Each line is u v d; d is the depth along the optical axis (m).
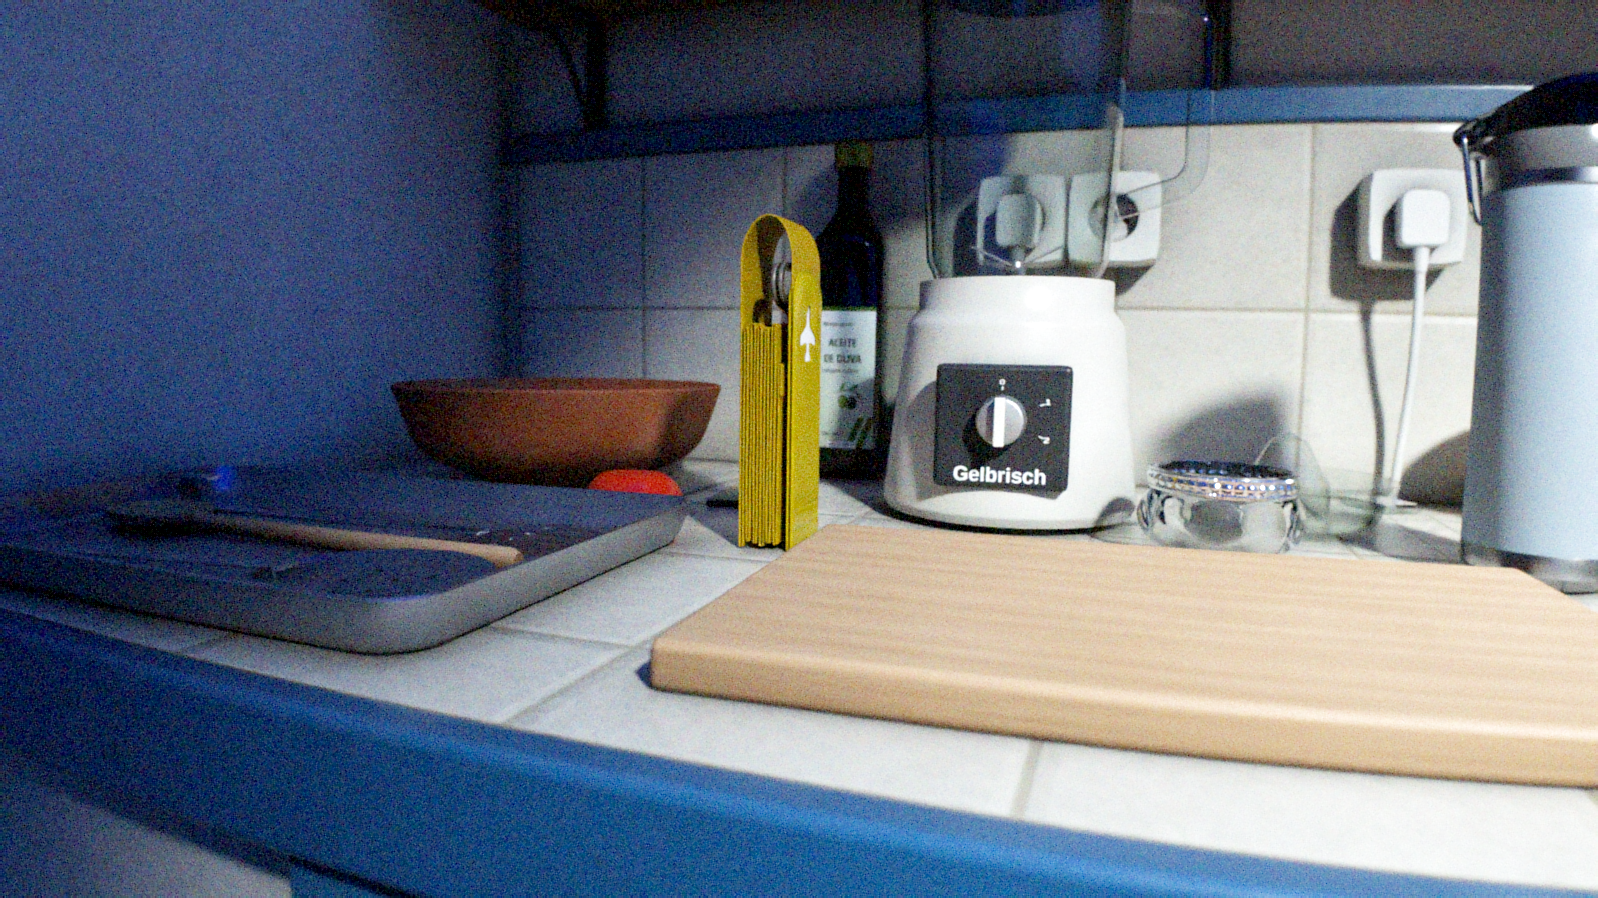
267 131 0.701
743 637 0.306
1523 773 0.230
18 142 0.523
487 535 0.524
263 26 0.687
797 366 0.507
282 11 0.702
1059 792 0.239
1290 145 0.724
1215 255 0.753
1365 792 0.234
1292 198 0.728
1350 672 0.275
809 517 0.543
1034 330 0.560
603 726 0.277
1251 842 0.211
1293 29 0.723
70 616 0.362
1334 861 0.202
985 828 0.218
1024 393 0.548
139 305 0.613
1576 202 0.406
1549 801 0.223
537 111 0.968
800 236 0.516
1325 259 0.724
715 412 0.921
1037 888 0.205
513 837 0.255
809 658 0.288
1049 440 0.547
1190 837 0.215
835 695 0.285
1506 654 0.288
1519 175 0.426
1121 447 0.586
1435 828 0.214
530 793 0.251
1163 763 0.255
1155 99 0.752
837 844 0.221
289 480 0.639
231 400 0.689
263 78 0.692
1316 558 0.434
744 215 0.889
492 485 0.588
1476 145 0.458
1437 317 0.700
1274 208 0.733
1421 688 0.260
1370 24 0.703
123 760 0.316
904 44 0.832
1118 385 0.584
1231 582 0.387
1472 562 0.461
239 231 0.685
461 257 0.927
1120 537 0.572
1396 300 0.709
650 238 0.925
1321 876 0.194
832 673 0.285
